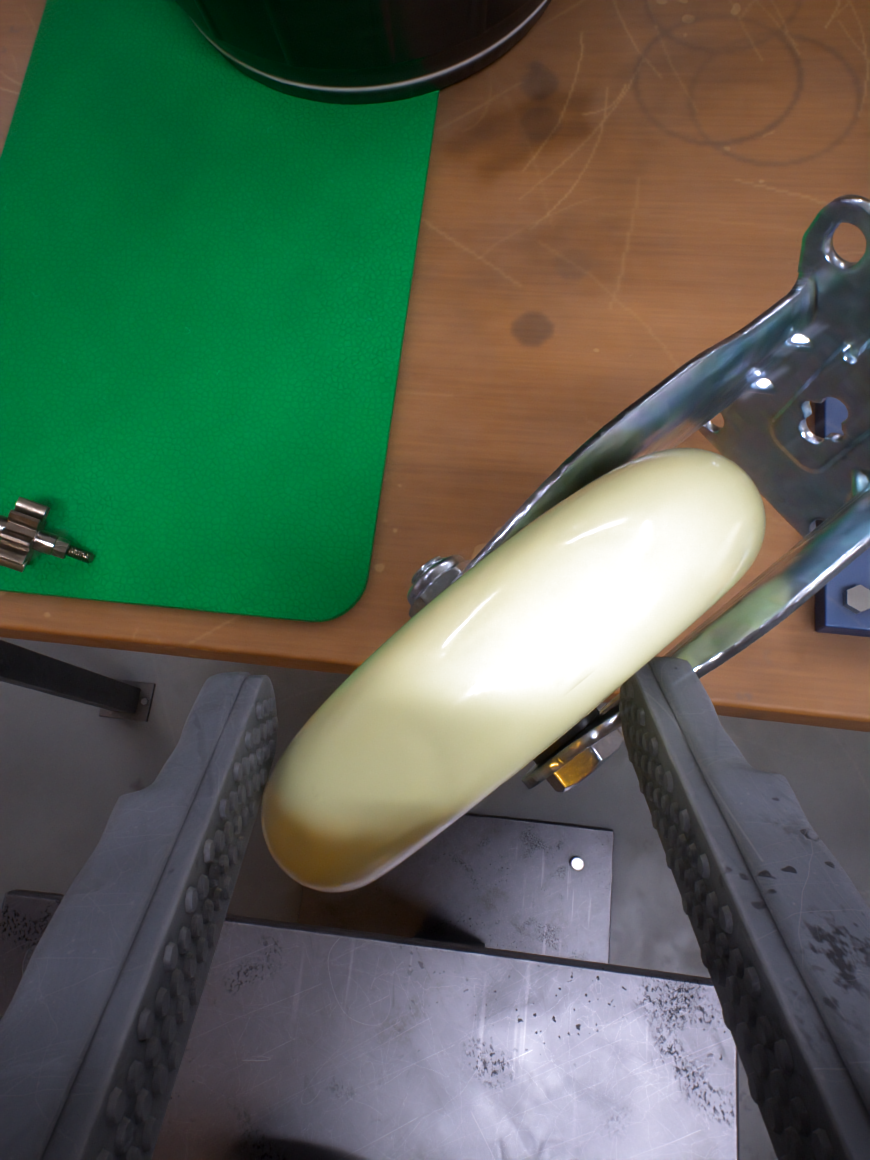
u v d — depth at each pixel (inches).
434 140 17.06
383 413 15.27
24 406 16.02
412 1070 13.58
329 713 5.16
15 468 15.66
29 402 16.04
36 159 17.68
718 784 4.33
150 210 17.04
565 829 46.18
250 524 14.90
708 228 15.88
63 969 3.46
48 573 15.00
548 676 4.63
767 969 3.33
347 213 16.58
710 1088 13.13
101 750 50.44
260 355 15.86
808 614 13.69
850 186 15.84
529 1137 13.17
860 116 16.25
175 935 3.76
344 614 14.43
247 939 14.38
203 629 14.59
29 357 16.32
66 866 48.71
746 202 15.96
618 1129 13.09
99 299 16.55
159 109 17.75
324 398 15.47
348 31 15.12
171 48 18.19
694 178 16.22
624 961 44.56
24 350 16.38
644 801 46.70
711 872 3.97
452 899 45.72
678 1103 13.12
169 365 15.98
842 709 13.22
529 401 15.23
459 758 4.71
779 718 13.97
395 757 4.76
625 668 4.87
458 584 5.02
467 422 15.23
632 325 15.47
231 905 47.23
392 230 16.37
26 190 17.48
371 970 14.05
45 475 15.56
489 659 4.62
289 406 15.49
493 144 16.90
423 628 4.89
